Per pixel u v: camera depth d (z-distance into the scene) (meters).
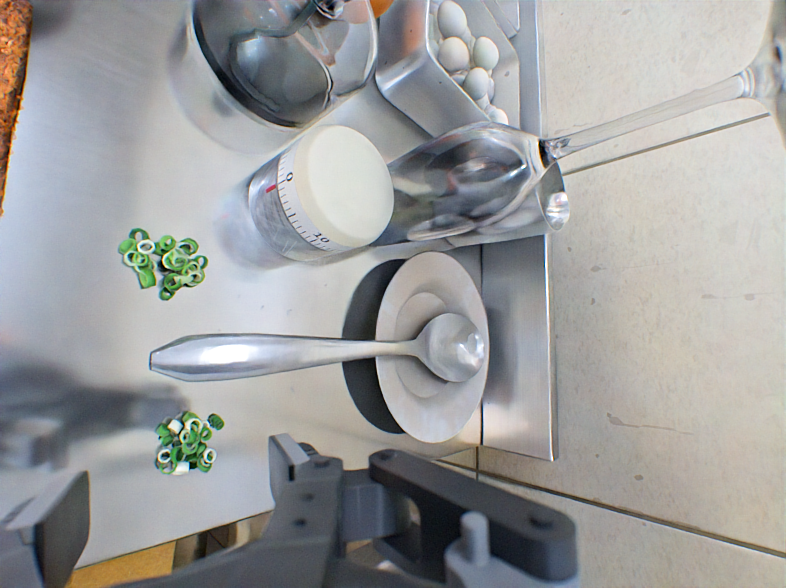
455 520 0.076
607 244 0.322
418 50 0.247
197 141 0.180
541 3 0.387
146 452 0.154
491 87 0.362
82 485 0.103
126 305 0.153
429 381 0.295
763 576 0.229
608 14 0.348
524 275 0.346
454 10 0.271
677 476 0.267
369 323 0.256
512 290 0.352
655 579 0.267
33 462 0.128
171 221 0.168
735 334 0.255
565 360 0.334
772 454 0.234
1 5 0.124
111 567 0.480
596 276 0.325
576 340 0.329
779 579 0.224
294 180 0.162
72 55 0.145
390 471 0.093
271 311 0.202
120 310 0.151
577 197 0.346
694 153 0.286
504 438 0.338
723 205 0.269
